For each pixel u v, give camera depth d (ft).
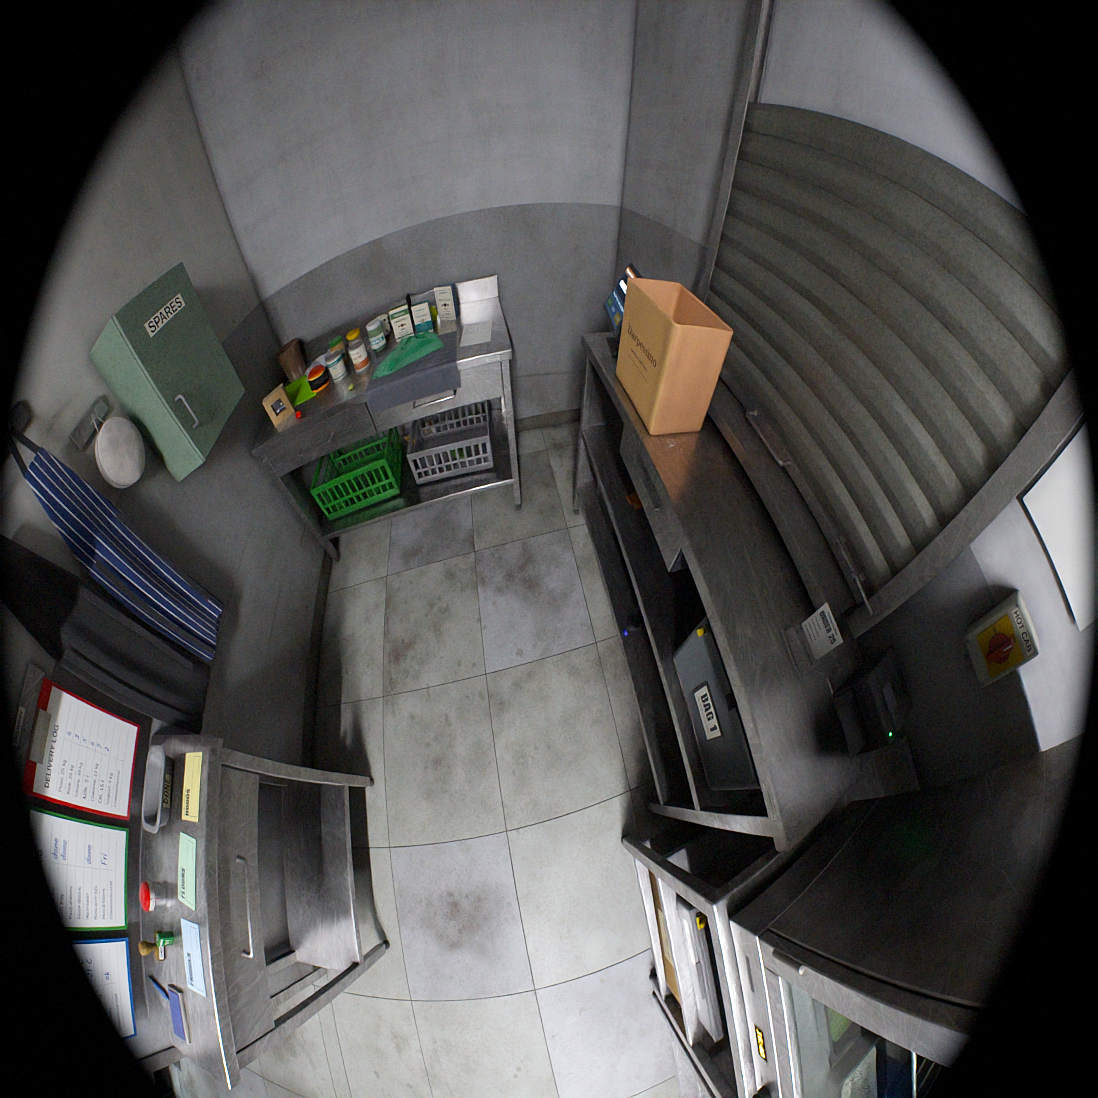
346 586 5.265
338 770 3.794
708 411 2.646
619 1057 2.074
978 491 0.533
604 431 4.481
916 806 0.659
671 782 3.284
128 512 1.126
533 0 1.357
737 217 1.856
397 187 2.895
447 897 3.151
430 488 5.340
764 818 1.405
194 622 1.874
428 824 3.587
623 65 2.100
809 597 1.826
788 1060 0.431
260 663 3.066
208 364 1.781
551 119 2.696
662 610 3.175
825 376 1.550
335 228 2.924
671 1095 1.654
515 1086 1.888
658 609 3.181
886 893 0.480
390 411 3.747
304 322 3.696
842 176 0.783
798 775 1.301
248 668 2.809
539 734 4.201
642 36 1.649
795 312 1.645
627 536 3.603
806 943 0.615
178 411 1.445
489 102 2.373
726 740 2.055
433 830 3.555
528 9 1.449
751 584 1.886
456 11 1.312
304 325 3.731
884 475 1.220
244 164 1.506
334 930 2.203
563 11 1.500
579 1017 2.409
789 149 1.044
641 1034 2.215
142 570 1.232
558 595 5.183
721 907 1.160
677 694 2.772
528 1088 1.877
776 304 1.809
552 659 4.698
